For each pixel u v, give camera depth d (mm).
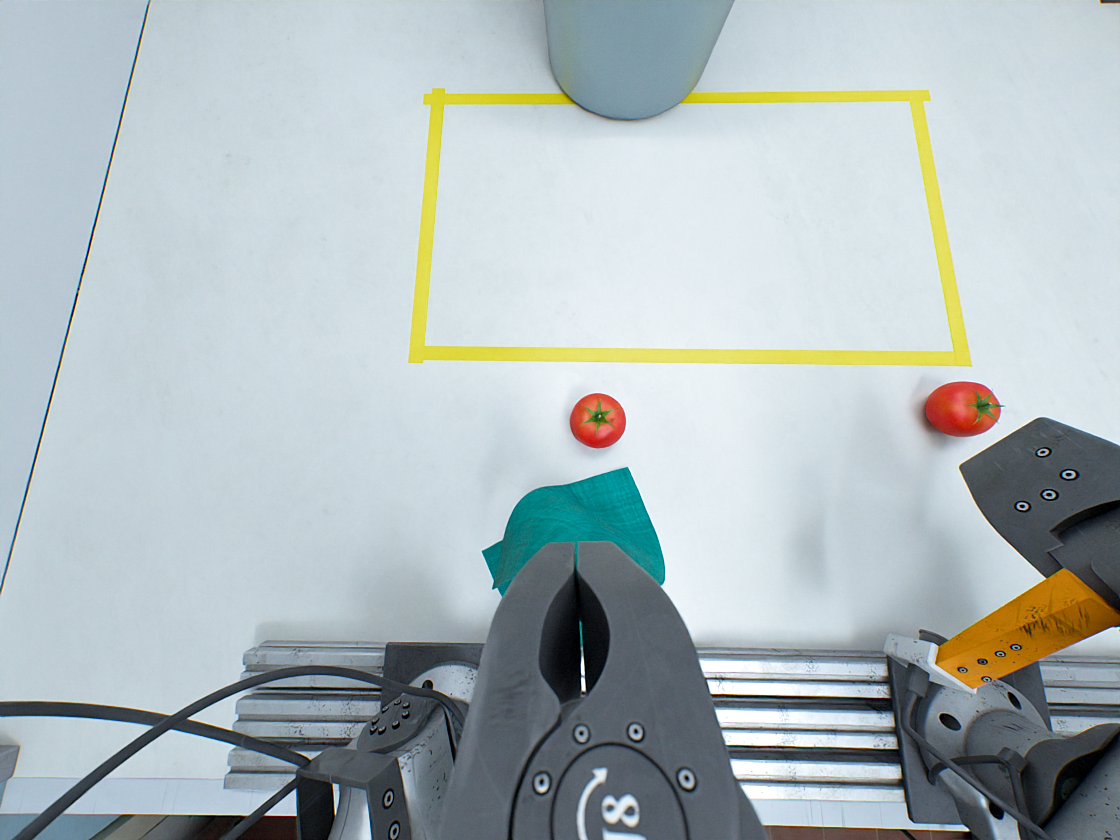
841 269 460
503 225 472
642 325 448
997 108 499
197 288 459
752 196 478
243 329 449
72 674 385
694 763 84
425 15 530
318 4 534
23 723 378
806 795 338
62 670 386
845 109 500
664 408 431
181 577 401
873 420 427
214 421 430
